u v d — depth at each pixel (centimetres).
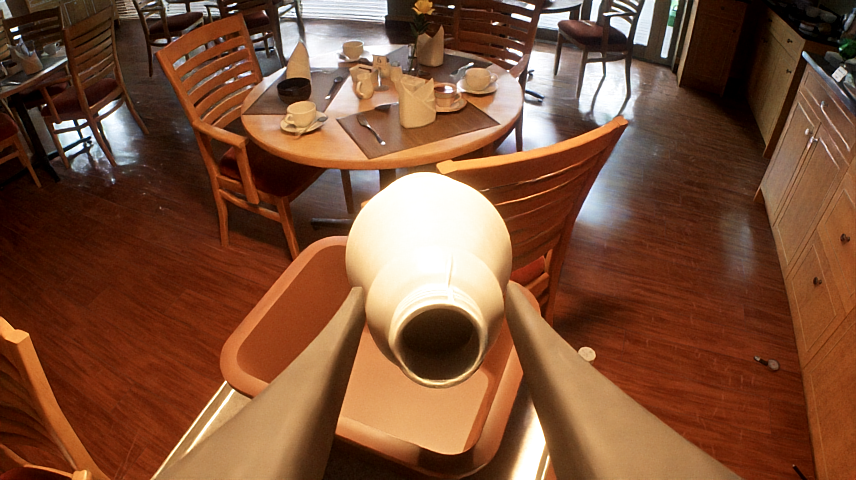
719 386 152.1
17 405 69.6
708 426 140.6
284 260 206.3
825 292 139.3
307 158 134.6
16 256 208.6
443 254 15.0
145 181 258.8
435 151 135.4
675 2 645.7
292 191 172.7
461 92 167.0
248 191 174.3
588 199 238.5
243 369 50.8
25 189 259.5
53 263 204.6
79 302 185.2
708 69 340.2
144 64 430.1
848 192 135.4
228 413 60.6
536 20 207.4
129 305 184.9
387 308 14.6
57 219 232.9
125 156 283.5
